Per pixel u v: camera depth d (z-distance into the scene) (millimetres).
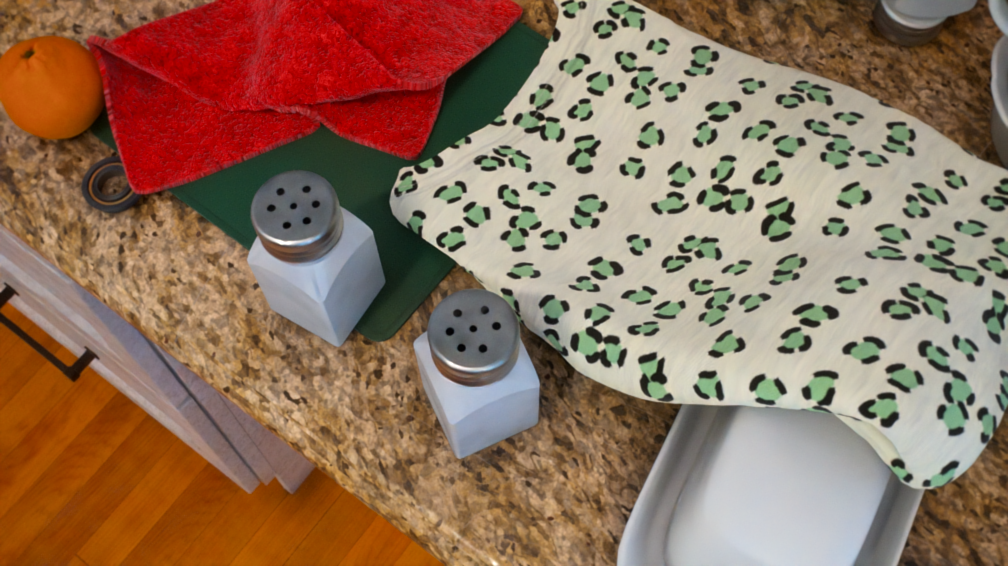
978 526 531
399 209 592
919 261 511
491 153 606
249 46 633
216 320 583
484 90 640
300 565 1432
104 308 874
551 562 527
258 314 584
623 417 557
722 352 488
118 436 1510
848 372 461
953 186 565
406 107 630
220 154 619
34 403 1532
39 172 624
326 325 546
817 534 464
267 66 615
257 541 1446
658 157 601
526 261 564
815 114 590
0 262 1085
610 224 583
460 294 482
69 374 1173
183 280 593
